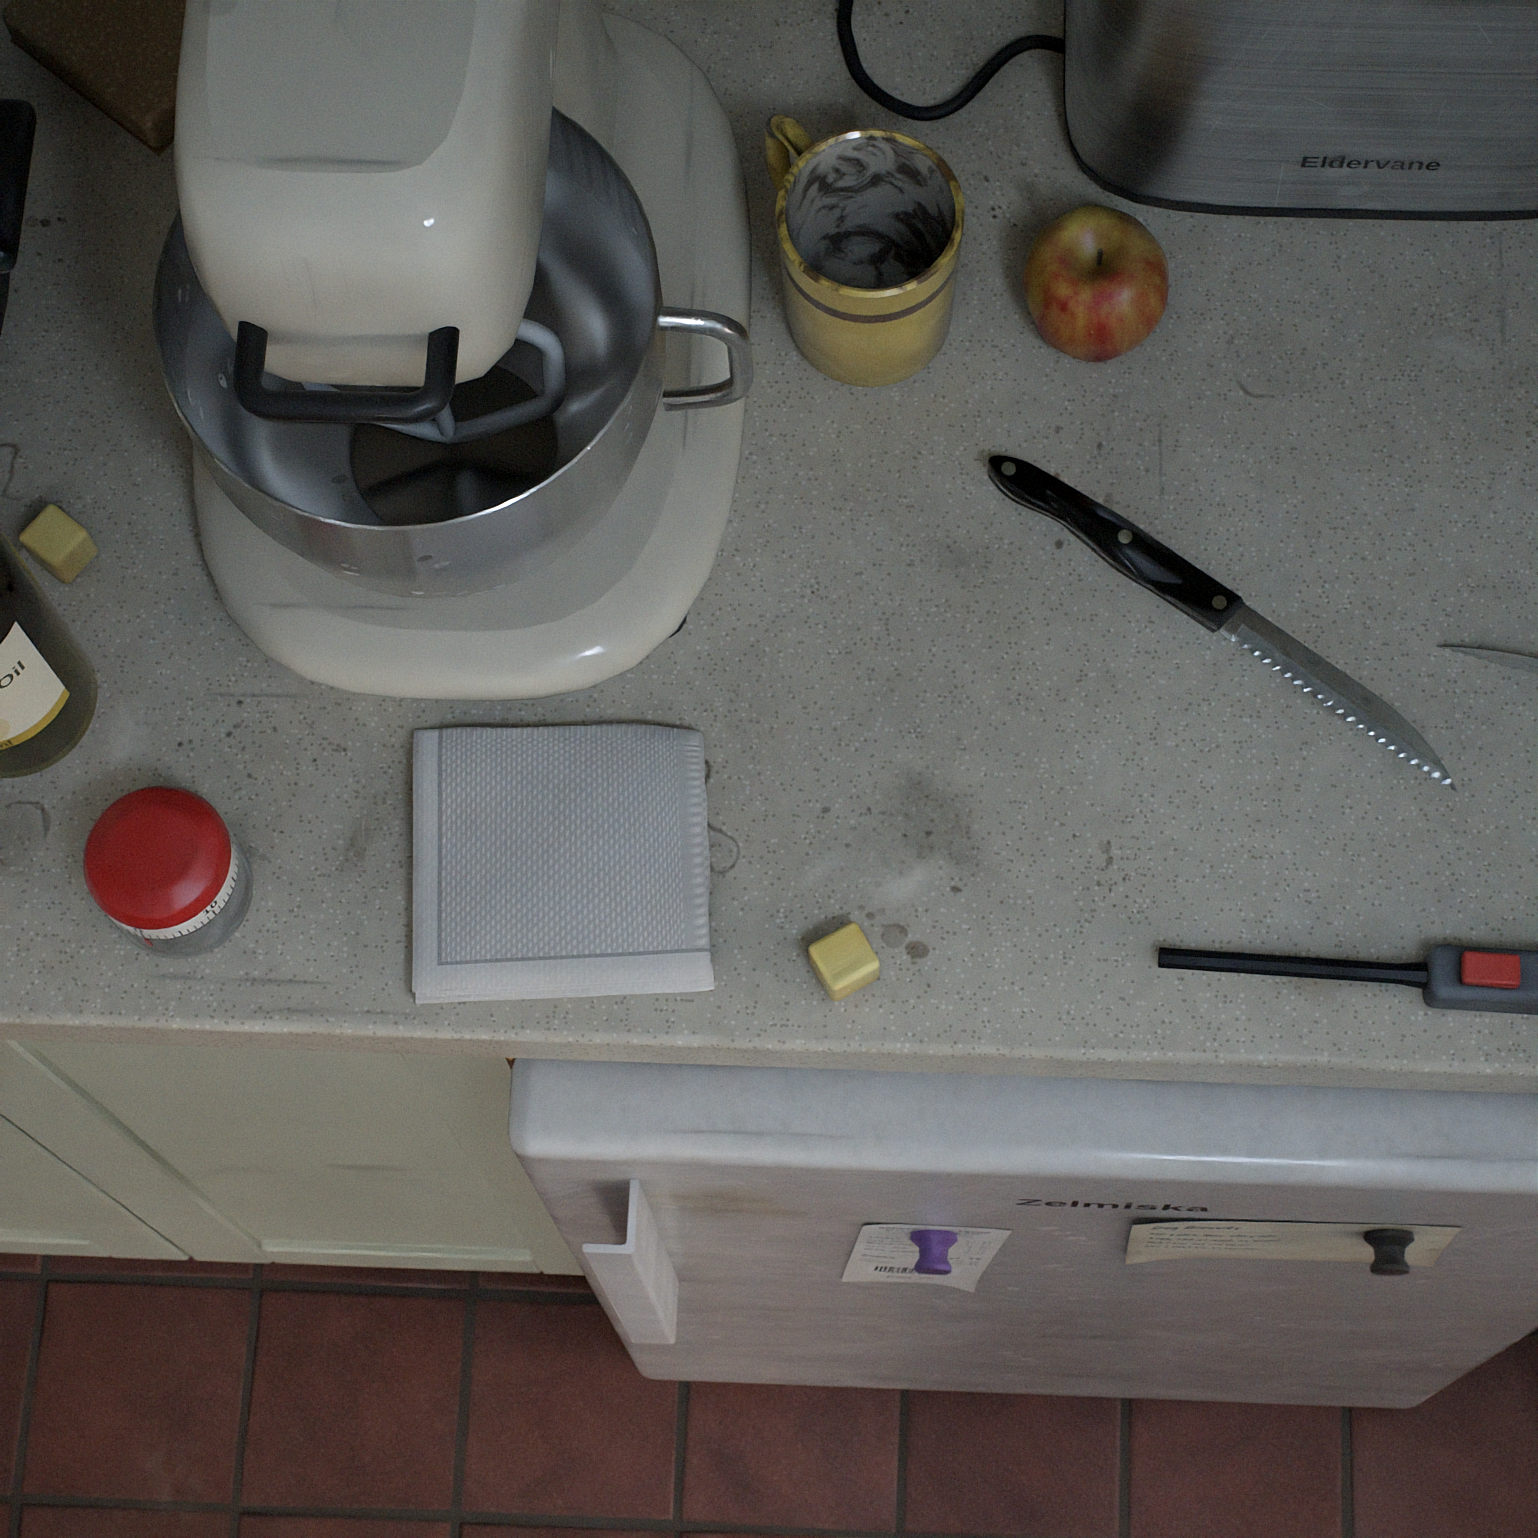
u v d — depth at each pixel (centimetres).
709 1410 206.4
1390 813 125.2
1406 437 130.9
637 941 122.5
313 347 102.6
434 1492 205.3
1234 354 132.4
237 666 128.8
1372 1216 132.8
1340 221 134.5
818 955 121.2
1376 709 125.9
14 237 122.2
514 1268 196.1
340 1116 153.7
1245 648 127.8
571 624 125.2
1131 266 126.6
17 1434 207.3
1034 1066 123.8
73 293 134.9
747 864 125.2
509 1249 192.7
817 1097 127.4
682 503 127.0
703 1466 205.2
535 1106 127.6
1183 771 126.1
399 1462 206.0
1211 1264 147.1
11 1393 208.2
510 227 100.7
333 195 97.0
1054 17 138.3
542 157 105.7
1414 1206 130.0
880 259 133.8
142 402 133.0
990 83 137.3
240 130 97.5
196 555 130.5
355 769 127.1
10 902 125.5
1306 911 123.9
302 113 97.7
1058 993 123.1
